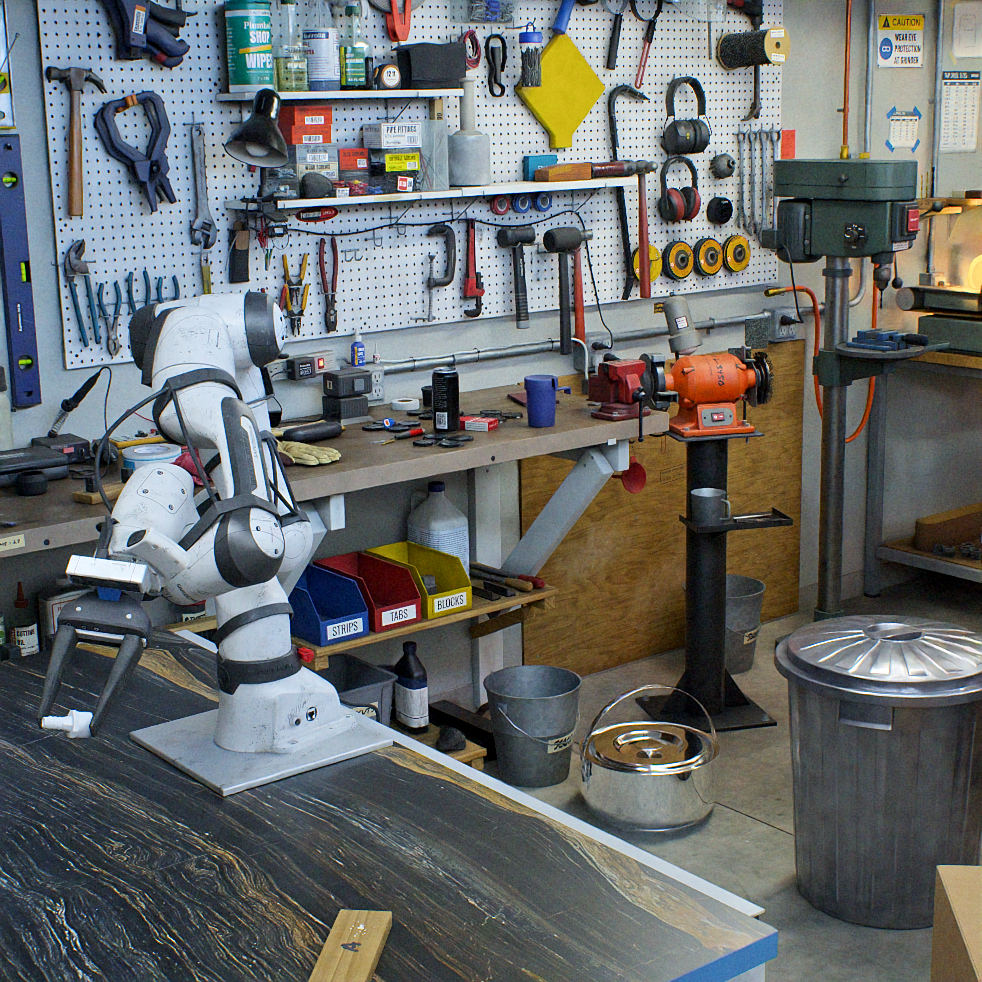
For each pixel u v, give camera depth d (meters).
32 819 2.320
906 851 3.462
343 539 4.444
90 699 2.788
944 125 5.739
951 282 5.914
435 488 4.380
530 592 4.369
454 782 2.414
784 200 5.046
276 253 4.141
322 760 2.479
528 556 4.488
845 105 5.352
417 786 2.403
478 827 2.263
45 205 3.771
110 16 3.768
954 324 5.391
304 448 3.776
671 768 3.969
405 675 4.296
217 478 2.426
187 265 3.993
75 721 1.829
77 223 3.801
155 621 4.128
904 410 5.867
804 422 5.541
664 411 4.493
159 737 2.582
